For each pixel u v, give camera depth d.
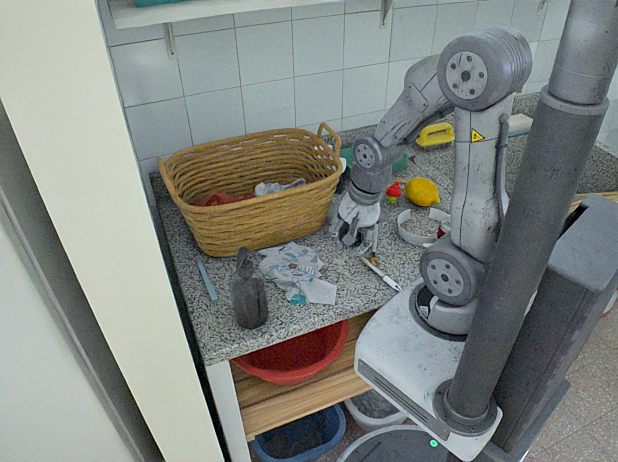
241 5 0.899
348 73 1.311
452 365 0.687
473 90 0.525
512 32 0.524
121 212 0.507
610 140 2.033
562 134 0.348
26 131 0.418
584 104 0.332
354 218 0.811
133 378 0.667
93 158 0.460
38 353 0.646
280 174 1.281
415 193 1.201
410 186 1.212
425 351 0.709
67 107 0.421
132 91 1.102
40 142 0.429
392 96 1.417
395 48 1.323
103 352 0.933
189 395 0.742
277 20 1.143
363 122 1.431
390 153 0.714
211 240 1.035
